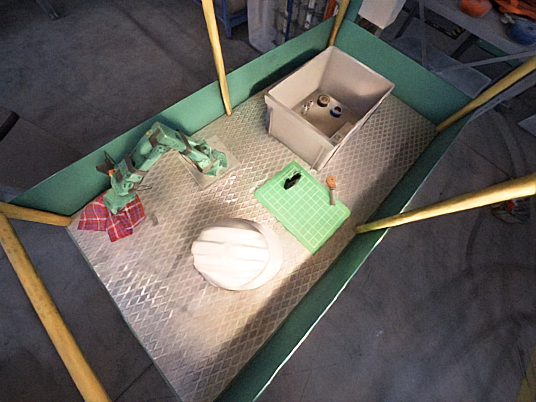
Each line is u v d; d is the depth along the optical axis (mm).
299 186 614
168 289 484
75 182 475
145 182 581
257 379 357
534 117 1771
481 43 1843
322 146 523
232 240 412
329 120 719
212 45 460
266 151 654
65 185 461
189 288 489
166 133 360
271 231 551
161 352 436
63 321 317
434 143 694
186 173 603
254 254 408
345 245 560
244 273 400
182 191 580
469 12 777
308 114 722
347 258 493
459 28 2476
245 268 402
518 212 1448
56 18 1924
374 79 601
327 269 535
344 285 390
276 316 482
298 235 558
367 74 605
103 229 511
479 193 243
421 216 336
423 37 915
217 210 568
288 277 517
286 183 565
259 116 706
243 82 655
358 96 681
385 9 644
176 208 560
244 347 453
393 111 772
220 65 510
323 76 722
